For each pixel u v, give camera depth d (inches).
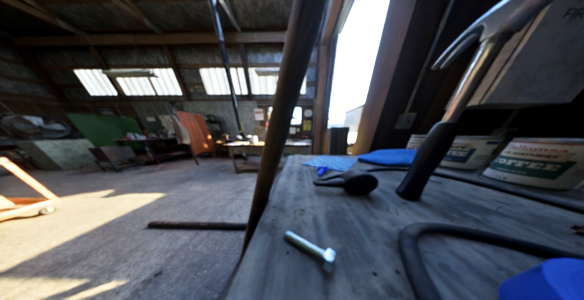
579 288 2.60
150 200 59.96
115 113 163.89
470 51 20.66
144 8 109.38
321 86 117.20
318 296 3.47
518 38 16.58
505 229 5.84
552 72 17.52
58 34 131.50
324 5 3.80
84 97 161.51
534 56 16.72
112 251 34.47
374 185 8.18
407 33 19.80
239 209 53.01
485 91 19.49
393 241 5.21
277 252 4.74
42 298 24.77
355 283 3.77
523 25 4.32
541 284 2.79
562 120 25.64
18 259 32.33
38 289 26.18
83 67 144.31
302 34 3.92
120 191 68.98
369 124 29.97
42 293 25.54
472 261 4.41
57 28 126.42
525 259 4.47
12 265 30.88
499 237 4.95
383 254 4.66
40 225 44.03
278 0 103.49
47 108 147.97
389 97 24.23
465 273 4.03
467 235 5.23
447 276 3.95
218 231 41.35
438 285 3.72
